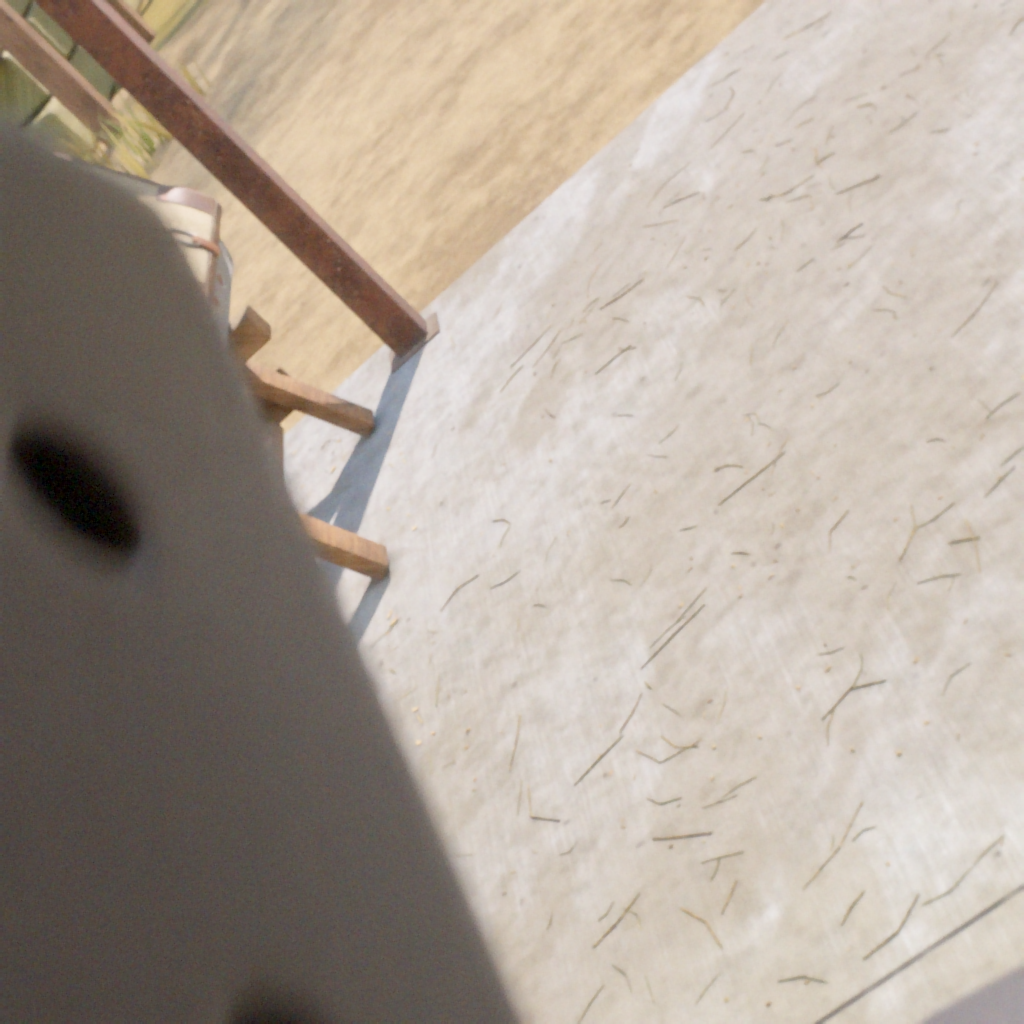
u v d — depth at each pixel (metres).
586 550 2.914
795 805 2.122
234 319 3.915
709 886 2.139
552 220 4.058
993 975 1.742
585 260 3.751
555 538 3.020
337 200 5.612
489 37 5.565
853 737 2.126
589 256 3.750
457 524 3.349
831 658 2.257
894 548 2.311
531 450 3.325
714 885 2.134
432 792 2.764
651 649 2.576
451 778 2.750
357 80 6.559
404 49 6.327
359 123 6.084
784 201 3.234
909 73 3.205
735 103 3.716
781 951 1.978
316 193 5.875
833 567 2.382
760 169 3.403
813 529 2.475
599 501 2.993
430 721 2.919
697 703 2.405
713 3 4.234
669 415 3.013
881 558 2.318
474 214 4.507
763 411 2.791
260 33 8.945
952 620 2.134
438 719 2.904
